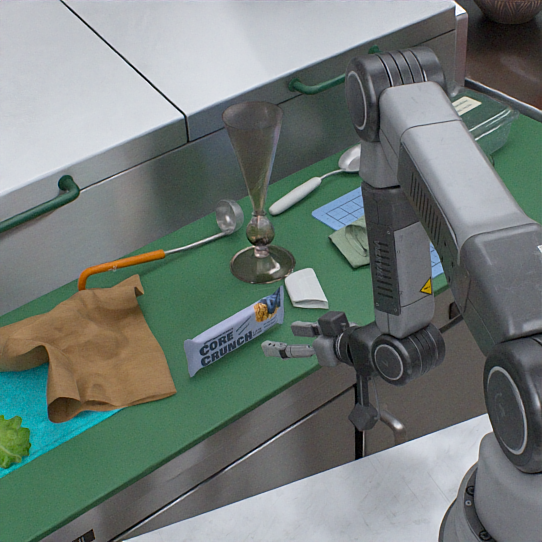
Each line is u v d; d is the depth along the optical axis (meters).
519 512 0.764
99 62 1.579
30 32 1.603
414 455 1.174
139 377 1.314
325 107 1.724
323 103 1.716
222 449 1.328
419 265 1.067
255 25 1.704
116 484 1.189
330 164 1.741
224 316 1.429
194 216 1.627
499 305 0.767
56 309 1.339
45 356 1.286
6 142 1.432
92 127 1.480
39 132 1.456
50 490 1.181
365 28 1.747
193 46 1.641
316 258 1.532
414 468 1.158
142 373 1.318
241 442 1.349
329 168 1.731
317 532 1.088
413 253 1.057
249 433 1.353
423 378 1.591
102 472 1.203
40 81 1.529
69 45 1.596
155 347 1.368
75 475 1.199
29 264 1.448
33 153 1.426
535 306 0.765
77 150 1.444
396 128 0.917
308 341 1.385
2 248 1.405
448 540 0.853
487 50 2.084
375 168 1.011
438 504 1.116
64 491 1.180
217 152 1.602
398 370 1.089
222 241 1.569
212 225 1.603
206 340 1.314
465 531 0.815
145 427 1.261
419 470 1.156
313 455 1.484
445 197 0.847
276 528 1.093
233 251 1.549
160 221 1.583
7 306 1.452
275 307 1.385
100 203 1.489
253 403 1.295
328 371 1.385
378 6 1.798
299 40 1.695
